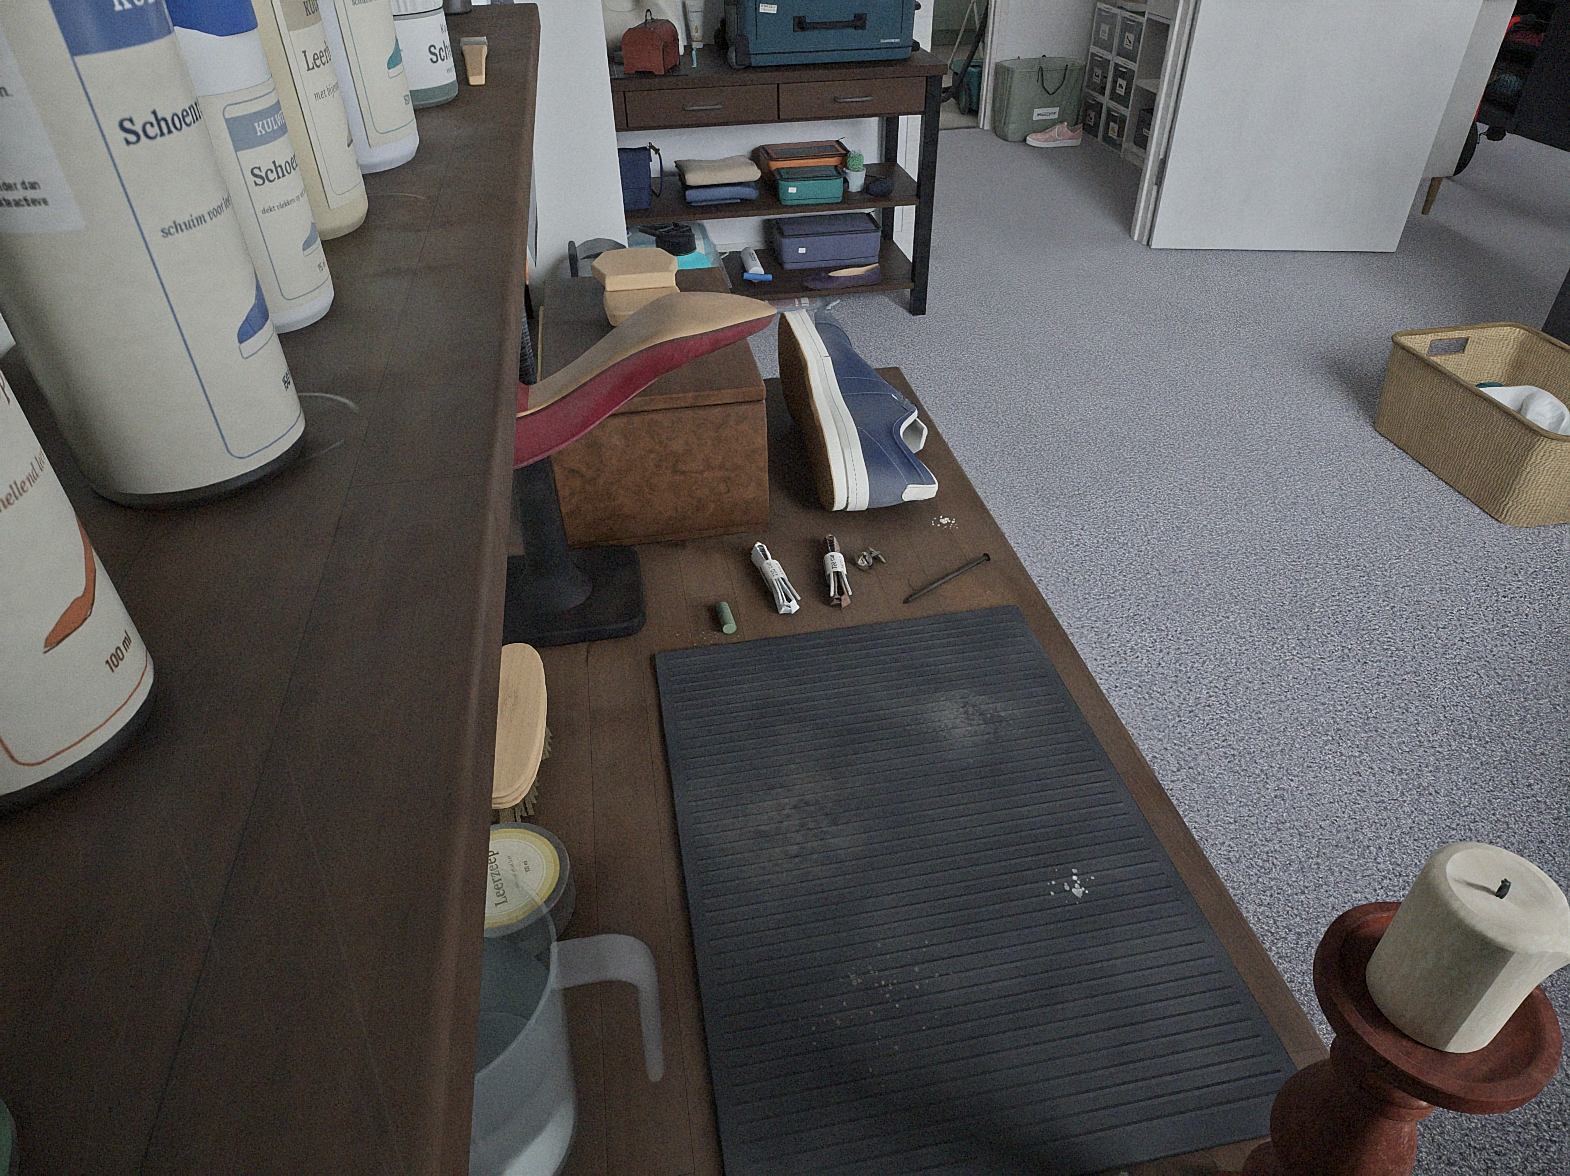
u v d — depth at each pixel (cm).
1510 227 393.2
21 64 18.7
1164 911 62.4
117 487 24.0
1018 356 305.2
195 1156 12.6
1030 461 255.9
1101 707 77.2
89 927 15.3
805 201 305.0
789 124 334.6
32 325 21.6
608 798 70.6
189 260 22.0
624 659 82.2
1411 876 155.4
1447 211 409.6
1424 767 173.0
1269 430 267.2
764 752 73.3
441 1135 13.1
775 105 284.9
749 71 280.1
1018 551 224.8
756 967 59.7
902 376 122.9
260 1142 12.8
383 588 21.9
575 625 83.2
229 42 28.4
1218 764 174.0
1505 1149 123.7
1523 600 209.0
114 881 15.9
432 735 18.4
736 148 336.1
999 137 510.0
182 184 21.5
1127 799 69.5
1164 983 58.5
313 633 20.8
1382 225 365.5
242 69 29.0
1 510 15.1
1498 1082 31.3
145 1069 13.5
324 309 33.8
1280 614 206.2
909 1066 54.8
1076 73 488.3
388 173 47.7
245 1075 13.5
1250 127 349.5
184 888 15.8
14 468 15.4
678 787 70.8
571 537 92.6
